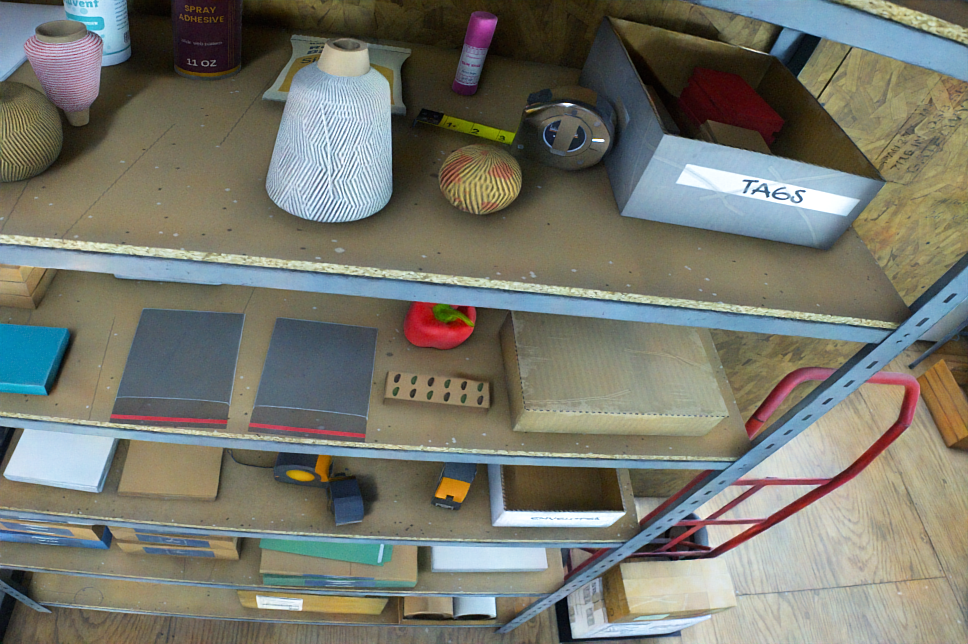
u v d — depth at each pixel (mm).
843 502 2201
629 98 589
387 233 496
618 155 599
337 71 401
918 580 2010
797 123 682
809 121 660
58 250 429
